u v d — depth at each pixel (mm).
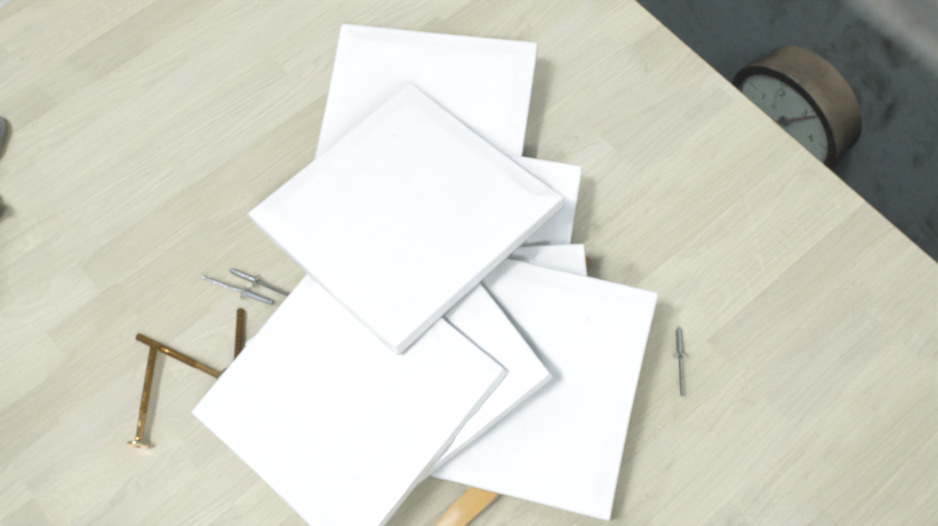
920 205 914
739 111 861
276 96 861
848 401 763
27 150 837
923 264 807
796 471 742
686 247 811
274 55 877
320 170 763
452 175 747
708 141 849
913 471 743
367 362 710
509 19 894
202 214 817
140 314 783
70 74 867
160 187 826
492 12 897
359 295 708
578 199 826
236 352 764
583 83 869
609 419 712
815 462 745
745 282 800
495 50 834
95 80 865
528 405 717
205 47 879
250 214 754
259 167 834
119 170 831
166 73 868
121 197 822
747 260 807
